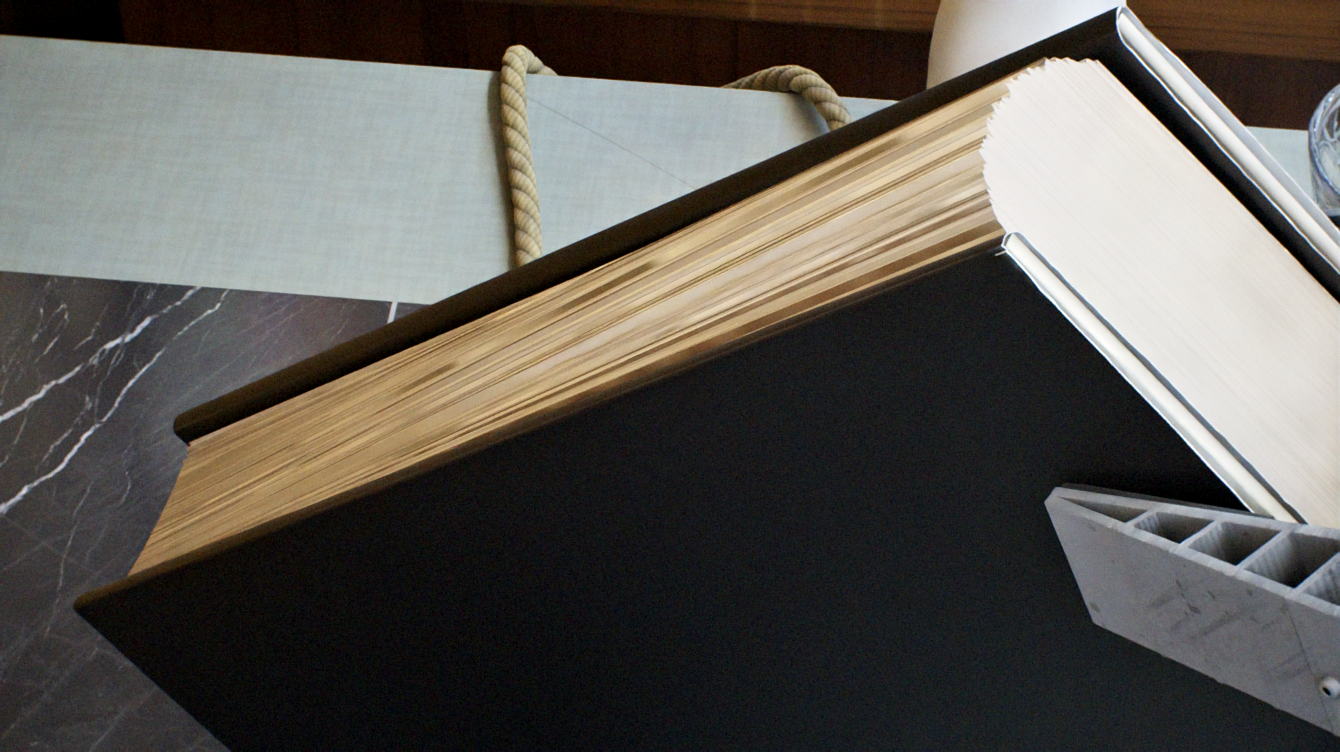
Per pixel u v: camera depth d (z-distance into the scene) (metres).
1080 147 0.445
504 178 1.065
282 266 1.039
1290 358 0.459
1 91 1.092
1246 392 0.453
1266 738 0.478
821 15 1.174
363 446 0.556
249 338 1.014
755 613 0.510
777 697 0.525
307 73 1.098
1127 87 0.452
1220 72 1.212
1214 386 0.449
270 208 1.056
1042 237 0.436
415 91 1.092
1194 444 0.439
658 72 1.240
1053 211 0.440
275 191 1.061
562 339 0.512
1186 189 0.454
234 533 0.582
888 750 0.522
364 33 1.242
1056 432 0.447
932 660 0.499
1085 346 0.431
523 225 1.039
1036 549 0.468
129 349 1.011
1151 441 0.440
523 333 0.529
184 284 1.033
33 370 1.006
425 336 0.569
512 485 0.514
